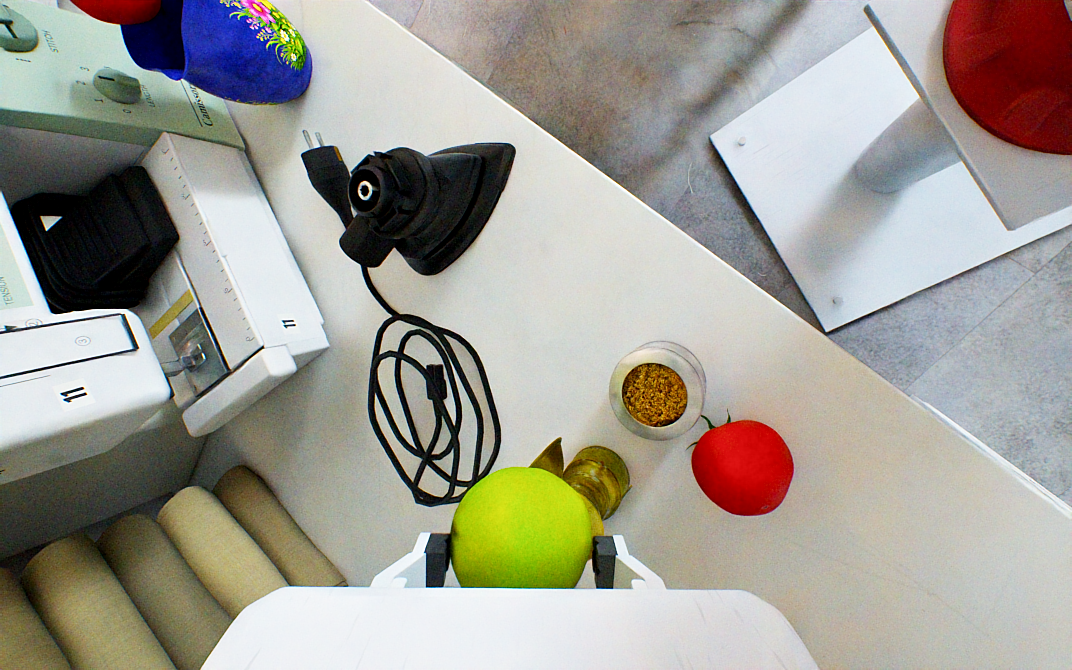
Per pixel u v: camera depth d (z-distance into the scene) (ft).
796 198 3.059
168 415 1.719
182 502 1.574
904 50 1.302
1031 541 0.899
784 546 1.081
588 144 3.619
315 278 1.592
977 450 0.918
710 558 1.154
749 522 1.107
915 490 0.966
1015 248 2.655
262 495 1.726
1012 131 1.207
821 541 1.048
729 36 3.148
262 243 1.481
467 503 0.704
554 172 1.204
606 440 1.230
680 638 0.508
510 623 0.516
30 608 1.170
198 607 1.362
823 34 2.937
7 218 1.038
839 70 2.889
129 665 1.174
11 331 0.953
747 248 3.250
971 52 1.208
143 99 1.377
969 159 1.273
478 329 1.351
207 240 1.352
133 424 1.128
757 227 3.210
